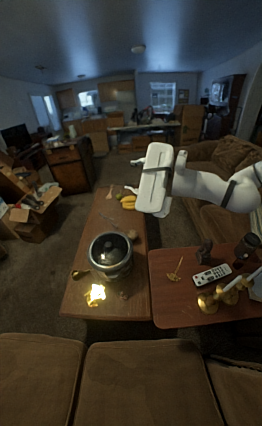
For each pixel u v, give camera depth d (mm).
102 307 709
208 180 294
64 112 5859
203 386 407
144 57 2963
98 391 416
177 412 377
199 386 405
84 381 446
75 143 1795
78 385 458
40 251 1488
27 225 1500
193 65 3701
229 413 373
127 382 429
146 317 654
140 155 3538
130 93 4848
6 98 2771
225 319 415
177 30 1807
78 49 2136
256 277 462
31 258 1419
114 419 378
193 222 1468
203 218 1248
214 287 512
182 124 3154
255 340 565
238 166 1274
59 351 520
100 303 726
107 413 385
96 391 417
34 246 1555
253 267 542
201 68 4030
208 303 443
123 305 710
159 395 402
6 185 1598
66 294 774
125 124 3366
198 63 3468
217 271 540
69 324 924
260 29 2088
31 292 1124
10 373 470
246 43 2394
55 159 1880
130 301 724
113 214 1305
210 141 1860
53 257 1417
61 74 3551
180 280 559
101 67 3544
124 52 2549
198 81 4888
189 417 374
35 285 1178
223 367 411
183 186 315
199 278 532
